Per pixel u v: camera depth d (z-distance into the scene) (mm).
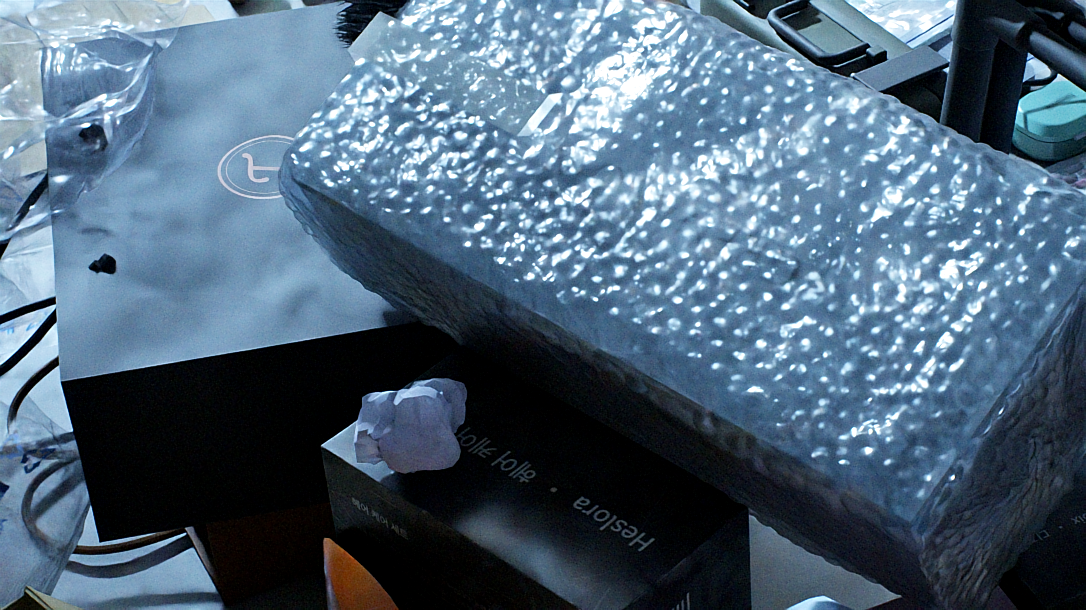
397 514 1058
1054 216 977
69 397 1155
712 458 1038
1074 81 1259
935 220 993
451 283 1079
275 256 1215
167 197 1257
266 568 1293
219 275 1207
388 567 1090
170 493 1206
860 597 1264
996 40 1327
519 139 1081
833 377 972
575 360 1051
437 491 1049
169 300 1192
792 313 992
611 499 1037
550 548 1017
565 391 1108
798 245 1007
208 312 1186
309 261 1209
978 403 946
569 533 1023
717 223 1025
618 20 1097
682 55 1076
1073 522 1033
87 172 1282
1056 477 1055
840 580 1275
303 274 1201
